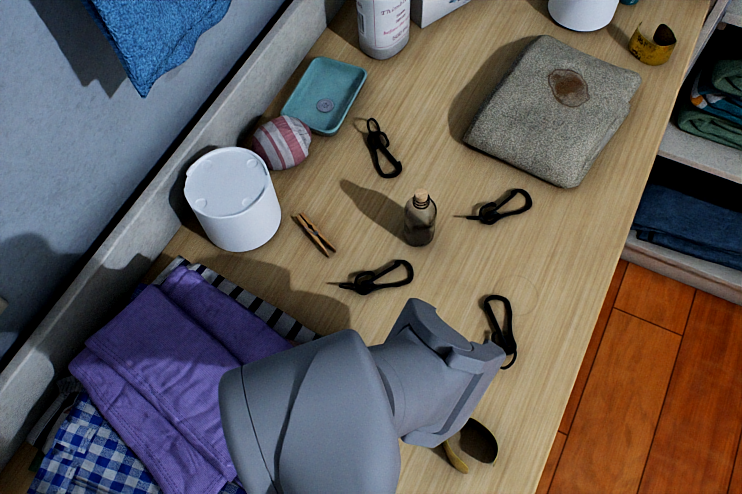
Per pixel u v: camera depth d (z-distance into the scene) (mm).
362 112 889
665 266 1690
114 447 603
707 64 1293
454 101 893
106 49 621
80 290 674
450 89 903
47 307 692
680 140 1335
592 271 761
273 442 252
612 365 1617
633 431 1538
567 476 1495
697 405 1562
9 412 646
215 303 643
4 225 591
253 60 821
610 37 940
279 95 909
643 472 1493
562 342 720
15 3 510
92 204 693
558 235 785
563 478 1493
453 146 856
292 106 887
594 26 932
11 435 663
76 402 623
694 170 1653
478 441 671
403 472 659
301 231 801
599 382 1598
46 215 636
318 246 790
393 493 256
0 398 625
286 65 899
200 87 792
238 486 580
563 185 806
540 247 778
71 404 670
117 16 466
